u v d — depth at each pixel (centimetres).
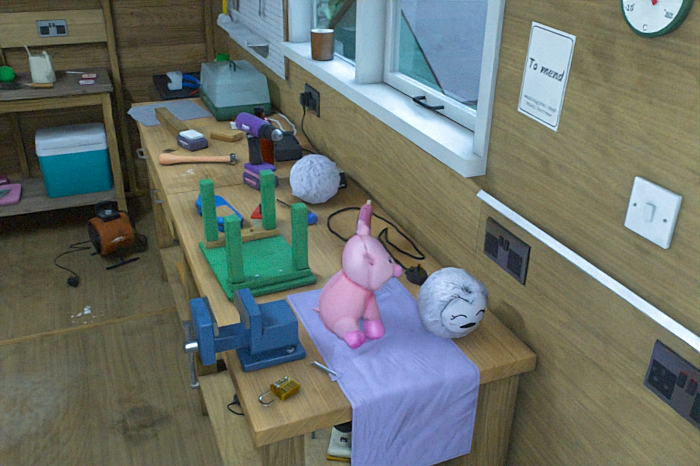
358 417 120.9
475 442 148.1
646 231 100.3
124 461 223.5
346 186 210.3
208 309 125.0
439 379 126.1
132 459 224.3
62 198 365.7
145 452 227.2
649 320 103.9
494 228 139.9
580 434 125.0
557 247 119.5
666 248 97.6
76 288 322.4
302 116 256.9
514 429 147.1
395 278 160.0
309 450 203.6
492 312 147.8
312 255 170.2
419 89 176.3
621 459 115.3
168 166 226.0
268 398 121.1
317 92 234.5
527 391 139.7
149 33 389.9
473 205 148.0
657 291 101.3
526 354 133.7
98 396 252.5
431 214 167.9
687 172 92.6
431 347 135.3
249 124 201.4
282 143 233.6
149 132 258.8
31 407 246.7
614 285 107.5
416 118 164.7
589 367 119.4
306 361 130.9
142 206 409.3
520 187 130.2
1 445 229.4
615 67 102.0
